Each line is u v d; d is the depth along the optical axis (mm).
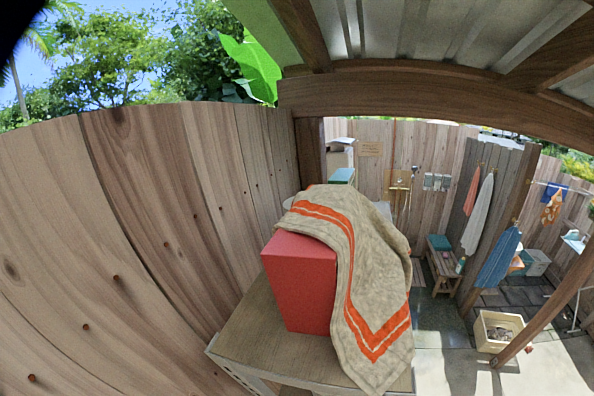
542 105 396
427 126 1903
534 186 1929
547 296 1911
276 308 306
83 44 4176
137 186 170
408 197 2388
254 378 355
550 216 1734
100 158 120
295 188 696
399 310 278
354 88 516
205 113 255
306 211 254
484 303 2049
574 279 733
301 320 245
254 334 263
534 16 236
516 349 1146
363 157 2235
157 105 171
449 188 2236
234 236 375
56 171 79
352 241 233
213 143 287
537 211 2089
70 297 96
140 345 169
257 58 2531
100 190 127
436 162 2100
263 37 494
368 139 2108
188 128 230
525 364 1309
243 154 376
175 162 220
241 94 7539
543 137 449
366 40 530
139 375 158
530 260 2228
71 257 100
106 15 3689
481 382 1295
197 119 242
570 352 1223
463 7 301
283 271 197
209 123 269
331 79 509
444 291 2092
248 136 383
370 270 291
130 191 162
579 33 155
